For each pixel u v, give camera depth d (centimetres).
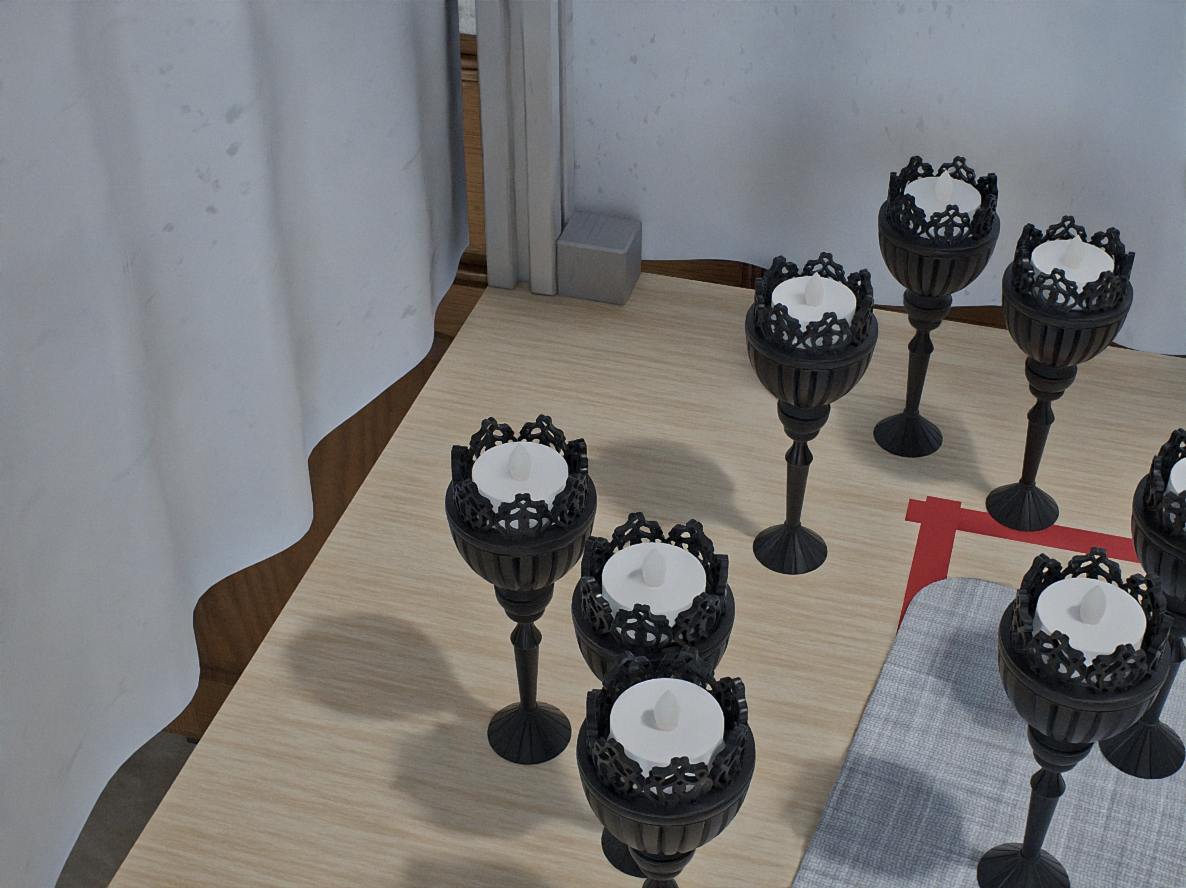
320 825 64.5
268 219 68.6
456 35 89.4
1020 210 89.2
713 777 49.1
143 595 64.5
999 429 84.1
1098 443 83.2
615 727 50.2
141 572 63.9
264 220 68.2
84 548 61.0
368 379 85.2
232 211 66.4
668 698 49.7
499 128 87.9
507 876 62.6
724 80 89.7
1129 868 62.6
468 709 69.3
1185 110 81.3
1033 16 82.4
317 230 77.6
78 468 59.3
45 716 60.0
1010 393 86.5
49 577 59.5
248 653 147.0
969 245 74.0
